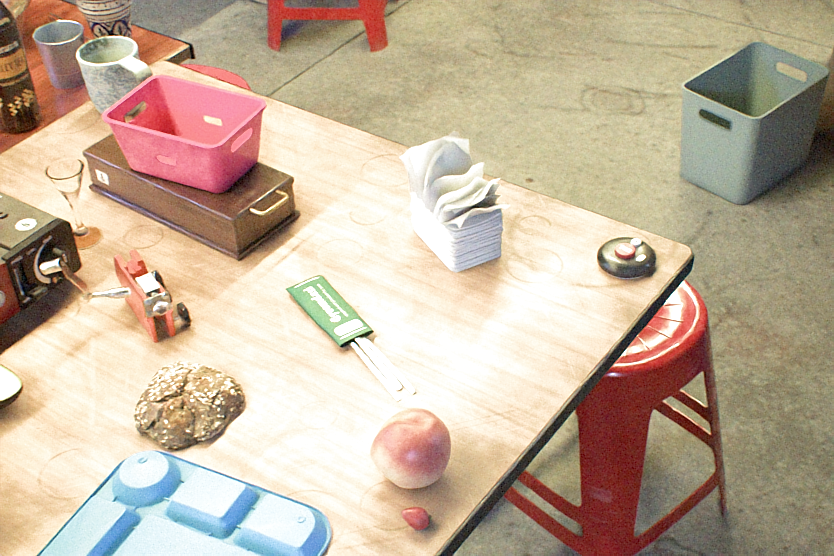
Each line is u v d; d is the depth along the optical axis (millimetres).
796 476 2268
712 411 2018
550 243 1593
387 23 3700
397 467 1239
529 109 3290
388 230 1629
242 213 1565
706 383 2098
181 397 1348
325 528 1243
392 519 1252
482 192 1509
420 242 1606
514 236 1607
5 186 1747
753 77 3063
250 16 3773
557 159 3101
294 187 1715
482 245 1551
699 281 2710
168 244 1626
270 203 1607
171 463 1304
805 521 2187
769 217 2878
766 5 3686
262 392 1402
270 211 1571
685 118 2901
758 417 2387
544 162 3094
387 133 3228
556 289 1521
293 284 1550
